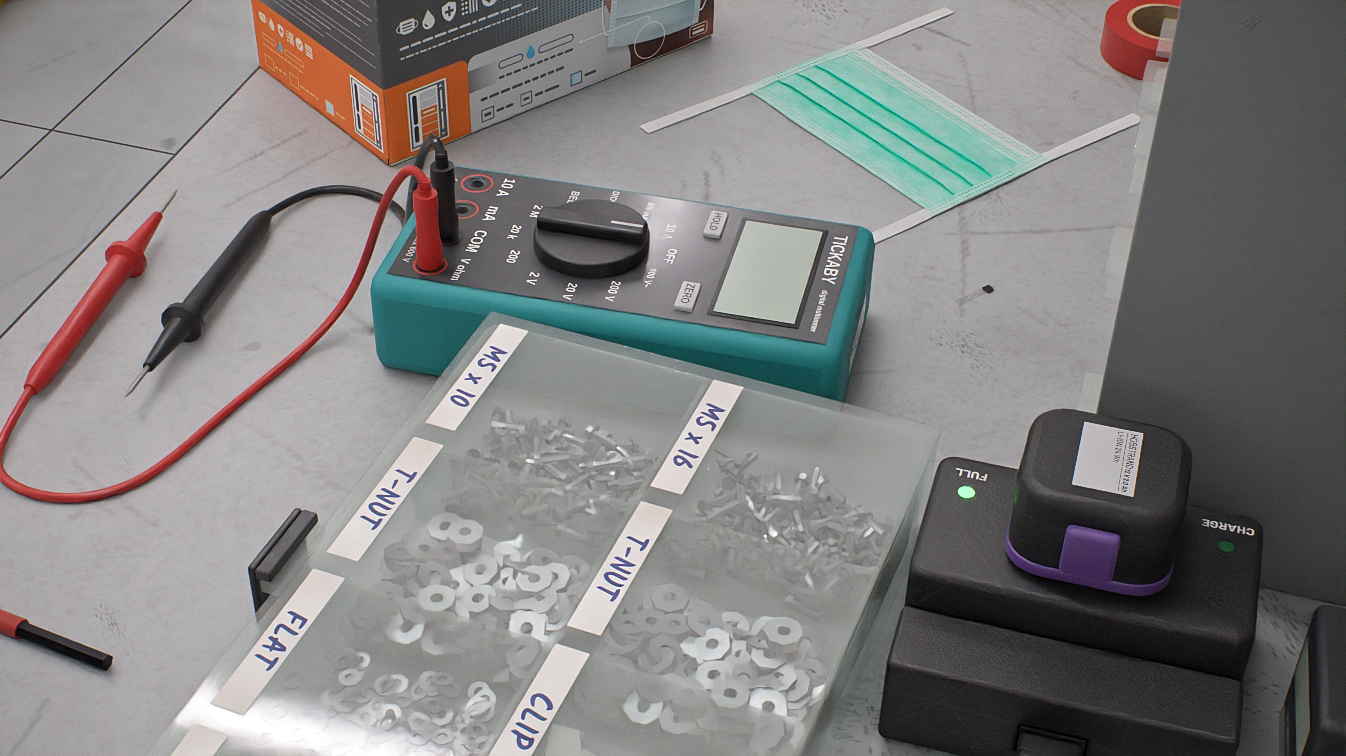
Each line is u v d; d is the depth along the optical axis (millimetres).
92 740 598
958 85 917
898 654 584
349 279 788
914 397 735
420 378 739
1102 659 584
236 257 782
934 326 770
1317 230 570
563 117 888
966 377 745
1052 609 585
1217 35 543
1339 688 555
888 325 770
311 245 806
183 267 792
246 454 703
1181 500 568
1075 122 893
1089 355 757
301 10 859
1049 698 572
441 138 864
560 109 894
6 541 666
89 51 2470
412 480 627
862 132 878
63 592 648
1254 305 592
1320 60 538
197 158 856
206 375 738
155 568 657
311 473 696
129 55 2464
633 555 602
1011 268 802
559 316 704
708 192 842
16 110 2356
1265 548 648
